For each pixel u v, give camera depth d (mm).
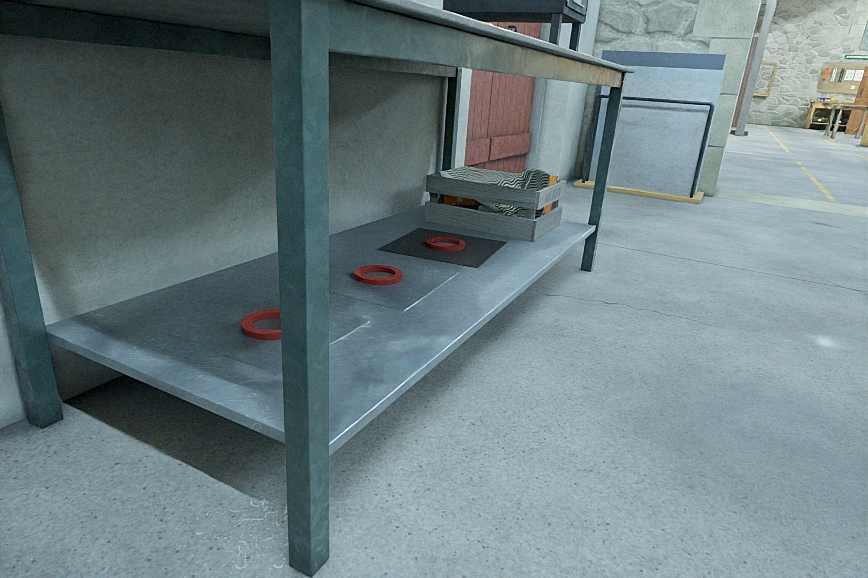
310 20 518
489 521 865
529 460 1014
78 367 1105
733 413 1213
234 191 1360
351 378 894
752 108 18804
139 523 816
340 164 1707
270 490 898
